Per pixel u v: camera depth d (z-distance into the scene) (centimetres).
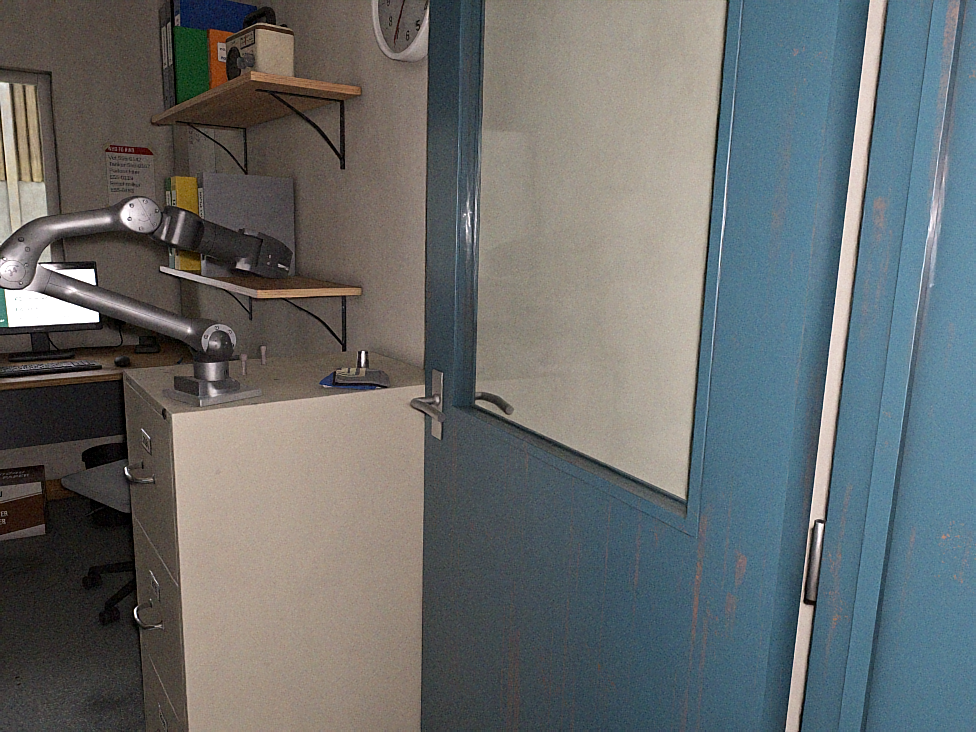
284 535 149.0
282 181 237.0
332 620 159.0
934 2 64.7
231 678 147.4
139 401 155.7
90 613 256.0
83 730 197.7
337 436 152.3
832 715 79.8
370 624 165.0
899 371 69.8
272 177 234.9
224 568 142.7
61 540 312.7
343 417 152.4
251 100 211.4
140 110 352.4
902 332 69.3
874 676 75.6
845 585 77.3
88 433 355.4
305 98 205.3
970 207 64.8
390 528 163.9
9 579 278.1
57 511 343.2
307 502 150.8
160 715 166.1
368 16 191.2
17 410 336.3
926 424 69.4
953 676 69.3
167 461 138.2
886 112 69.9
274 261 150.8
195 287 352.2
